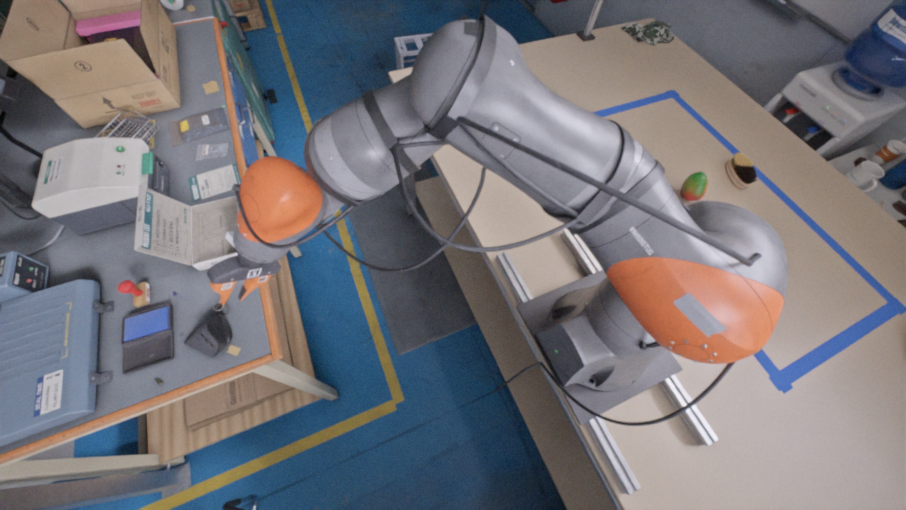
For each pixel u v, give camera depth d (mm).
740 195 1084
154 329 828
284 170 545
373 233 1988
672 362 780
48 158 886
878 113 1260
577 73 1346
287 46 2814
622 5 2373
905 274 972
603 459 712
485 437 1517
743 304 386
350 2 3188
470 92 330
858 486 707
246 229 584
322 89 2576
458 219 1784
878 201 1295
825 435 753
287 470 1420
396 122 463
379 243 1958
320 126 479
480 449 1494
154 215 861
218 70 1327
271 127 2126
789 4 1564
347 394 1573
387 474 1432
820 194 1105
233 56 1674
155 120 1183
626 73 1364
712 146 1186
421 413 1551
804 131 1498
